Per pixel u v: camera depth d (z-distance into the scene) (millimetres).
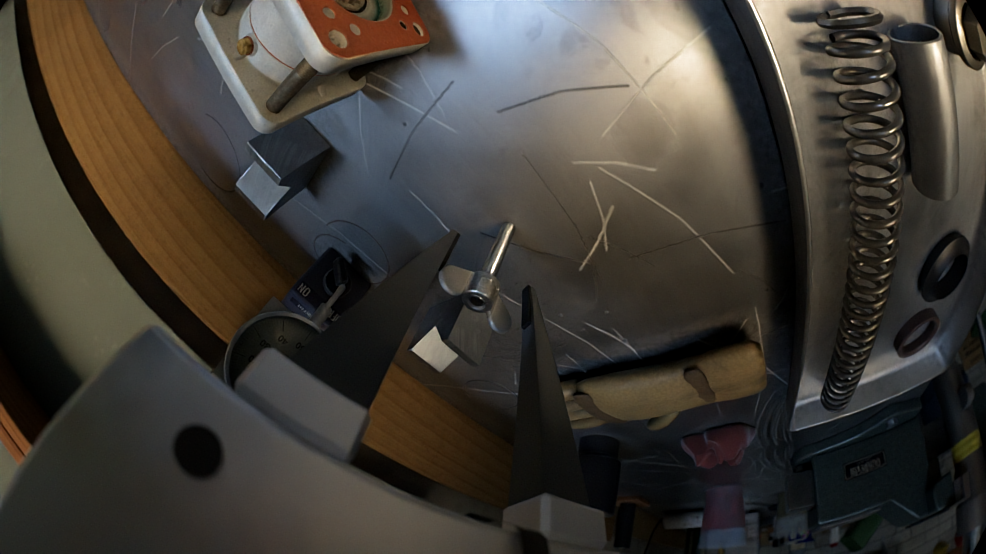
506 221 178
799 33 59
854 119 64
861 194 83
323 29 66
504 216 176
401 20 99
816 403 181
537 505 63
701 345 196
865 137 55
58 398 82
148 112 191
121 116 162
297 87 84
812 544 713
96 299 134
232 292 246
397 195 188
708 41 83
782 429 241
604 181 144
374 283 260
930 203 54
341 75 122
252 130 180
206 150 208
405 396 356
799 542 685
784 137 81
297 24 63
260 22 69
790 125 70
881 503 109
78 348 111
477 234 191
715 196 127
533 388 101
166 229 203
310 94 108
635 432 318
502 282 213
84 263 128
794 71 71
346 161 180
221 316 231
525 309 143
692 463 353
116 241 175
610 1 87
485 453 412
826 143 81
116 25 106
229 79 79
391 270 241
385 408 331
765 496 491
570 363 256
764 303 154
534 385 102
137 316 165
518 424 95
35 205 79
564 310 214
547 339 129
